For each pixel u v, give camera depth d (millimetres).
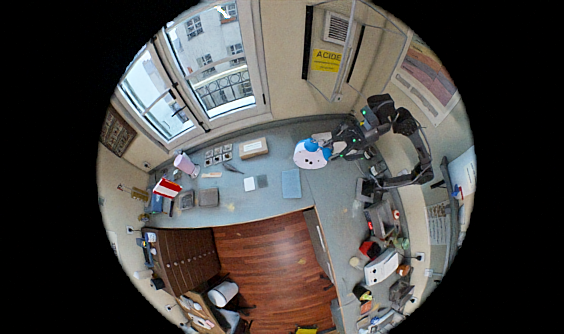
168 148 593
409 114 137
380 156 637
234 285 862
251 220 537
